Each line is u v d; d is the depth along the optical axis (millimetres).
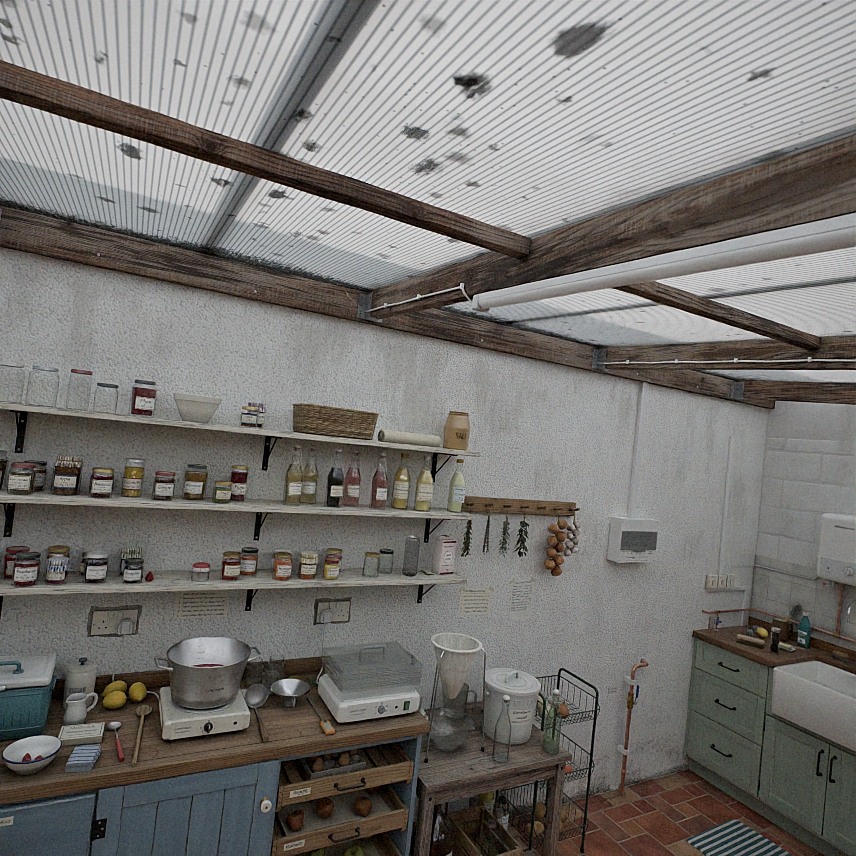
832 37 632
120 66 905
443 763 2252
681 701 3608
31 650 1959
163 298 2137
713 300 1822
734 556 3841
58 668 1998
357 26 728
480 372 2827
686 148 914
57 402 1982
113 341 2061
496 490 2887
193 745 1775
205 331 2210
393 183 1231
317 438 2211
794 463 3794
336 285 2443
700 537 3666
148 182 1445
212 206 1572
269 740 1852
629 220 1164
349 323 2493
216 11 737
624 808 3157
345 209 1444
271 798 1817
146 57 868
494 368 2867
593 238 1253
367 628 2561
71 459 1872
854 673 3187
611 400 3262
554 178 1094
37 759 1580
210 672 1824
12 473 1775
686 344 2642
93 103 991
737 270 1489
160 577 2051
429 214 1314
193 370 2192
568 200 1190
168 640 2167
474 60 765
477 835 2608
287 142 1100
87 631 2036
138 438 2106
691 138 883
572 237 1316
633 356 2914
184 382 2178
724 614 3802
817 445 3680
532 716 2499
